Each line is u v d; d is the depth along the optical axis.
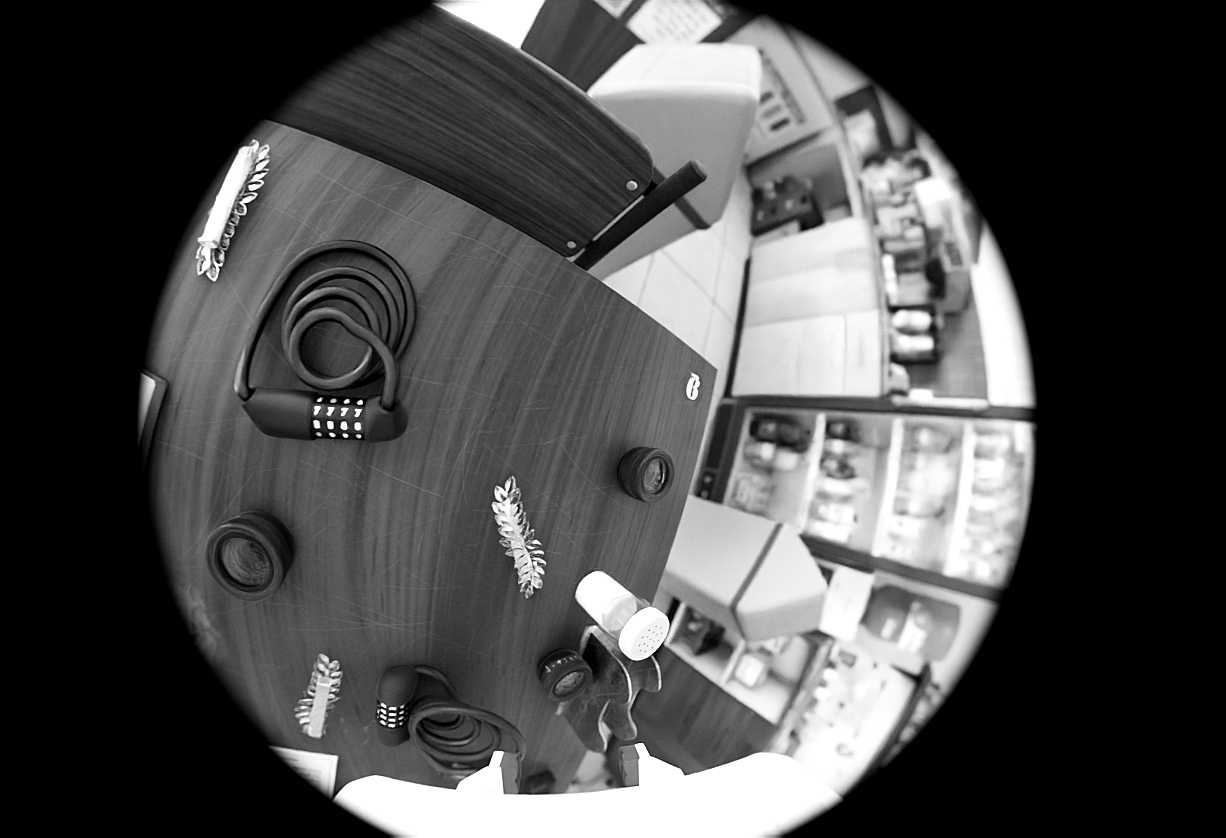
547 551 0.237
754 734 0.839
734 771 0.072
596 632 0.269
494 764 0.095
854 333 1.013
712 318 1.550
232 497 0.108
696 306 1.463
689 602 1.075
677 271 1.367
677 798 0.064
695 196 0.467
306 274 0.125
